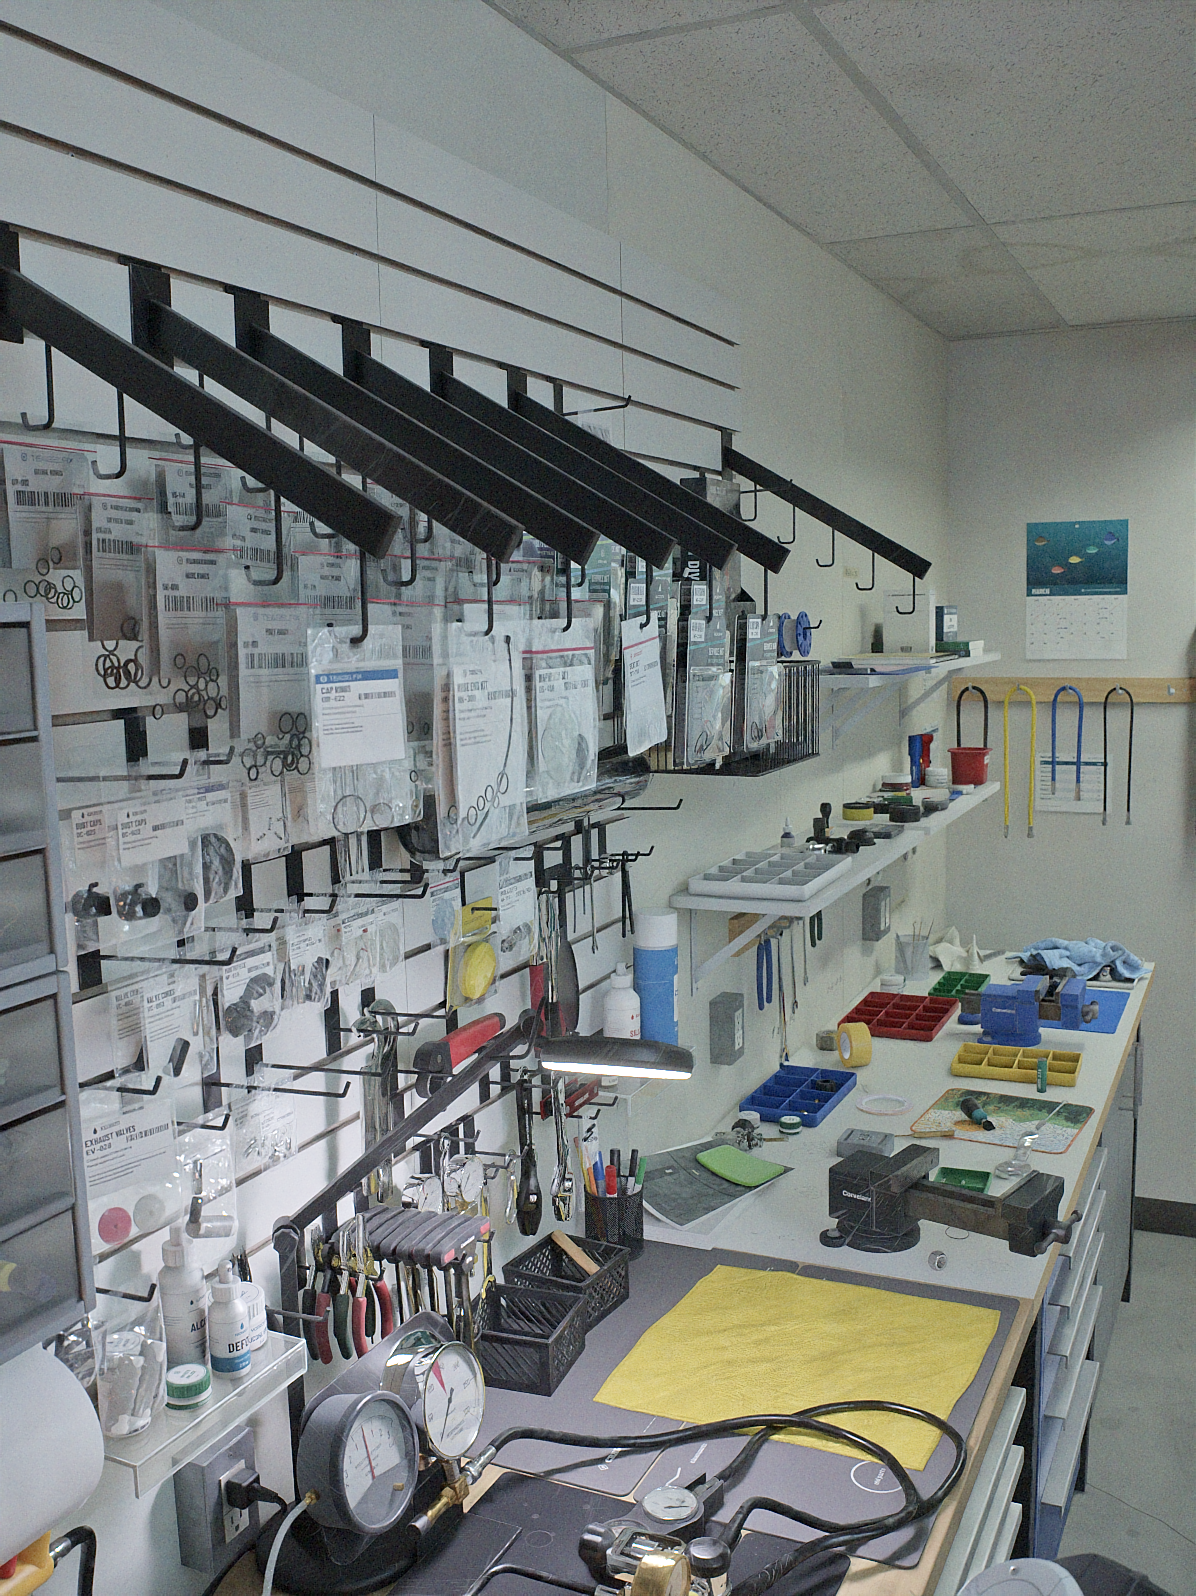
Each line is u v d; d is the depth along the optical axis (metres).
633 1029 2.050
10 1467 0.914
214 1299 1.251
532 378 1.872
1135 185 2.610
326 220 1.462
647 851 2.311
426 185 1.628
